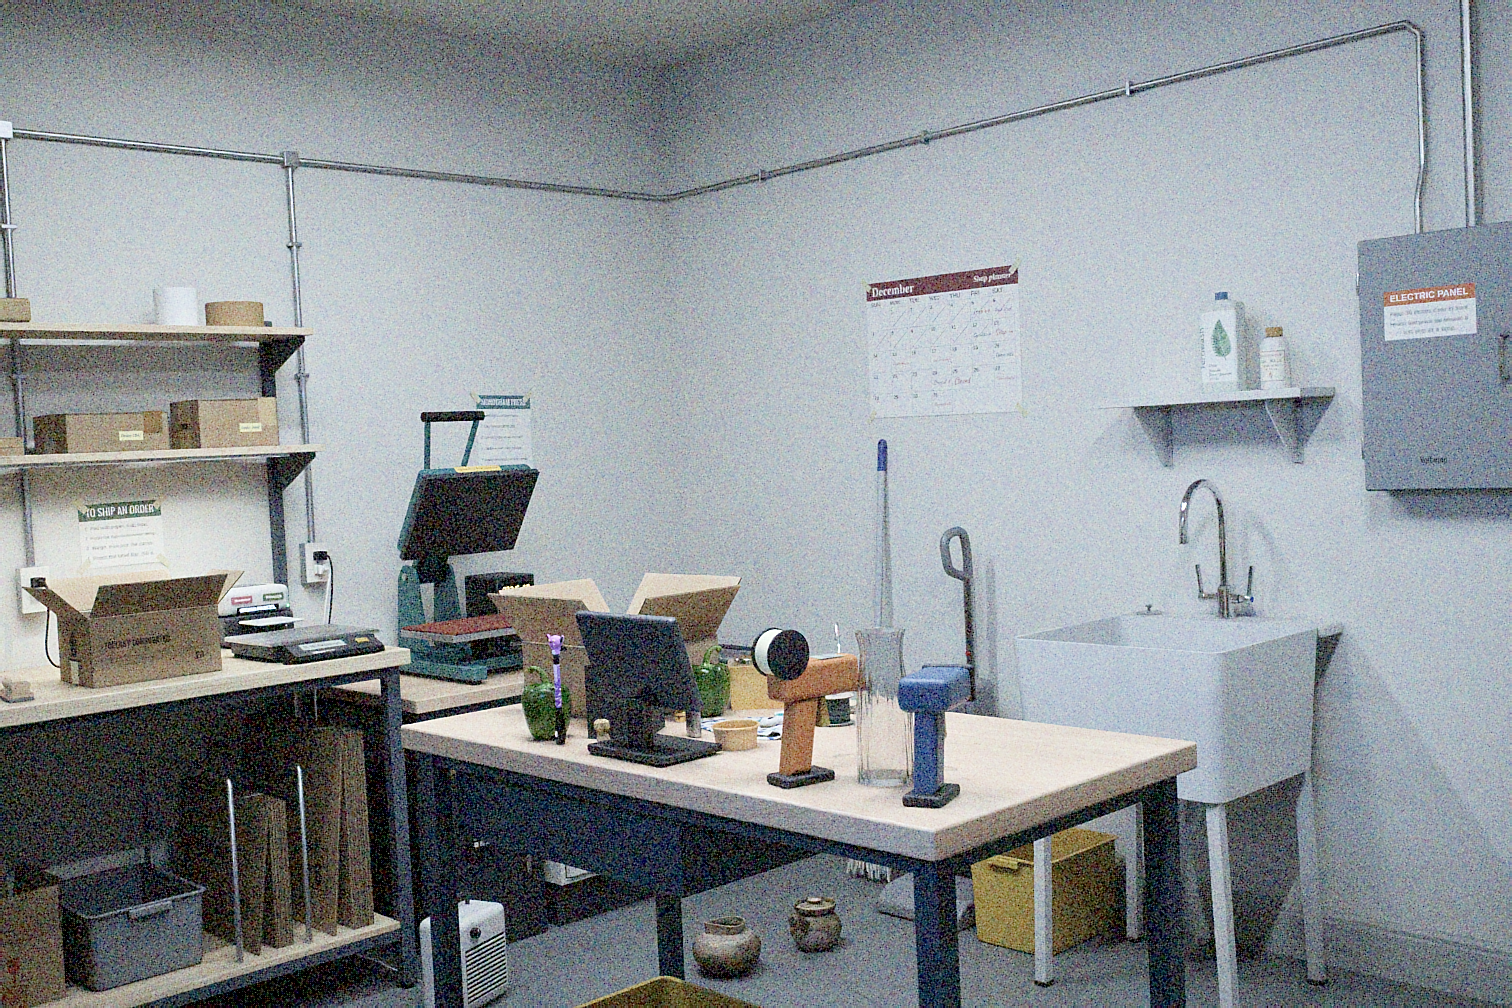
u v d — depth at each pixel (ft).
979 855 6.081
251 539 14.009
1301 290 12.042
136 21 13.303
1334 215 11.809
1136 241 13.094
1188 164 12.690
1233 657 10.752
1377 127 11.524
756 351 16.615
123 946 11.396
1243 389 12.116
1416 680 11.573
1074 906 12.888
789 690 6.551
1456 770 11.398
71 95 12.914
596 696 7.886
